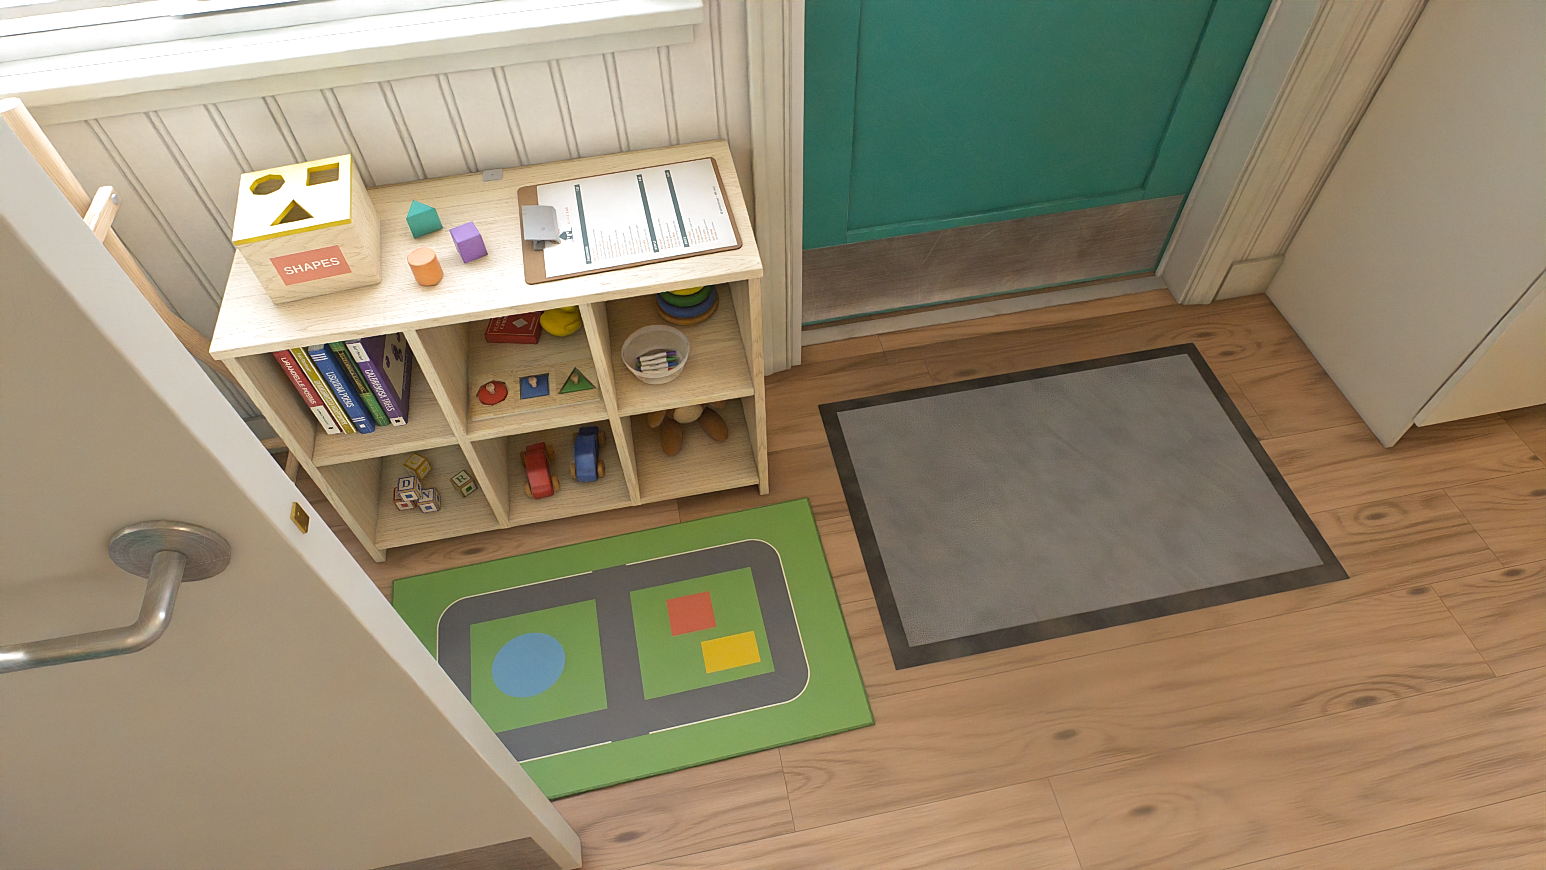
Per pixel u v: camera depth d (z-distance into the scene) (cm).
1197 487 172.3
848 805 138.2
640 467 171.9
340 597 61.9
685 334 156.3
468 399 148.2
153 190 133.9
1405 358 168.9
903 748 143.4
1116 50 161.3
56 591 54.9
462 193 138.8
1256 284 202.3
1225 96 172.9
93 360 41.6
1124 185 187.9
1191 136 179.2
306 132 131.5
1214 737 143.3
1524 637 152.4
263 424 175.9
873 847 134.4
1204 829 134.8
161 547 52.6
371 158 136.9
